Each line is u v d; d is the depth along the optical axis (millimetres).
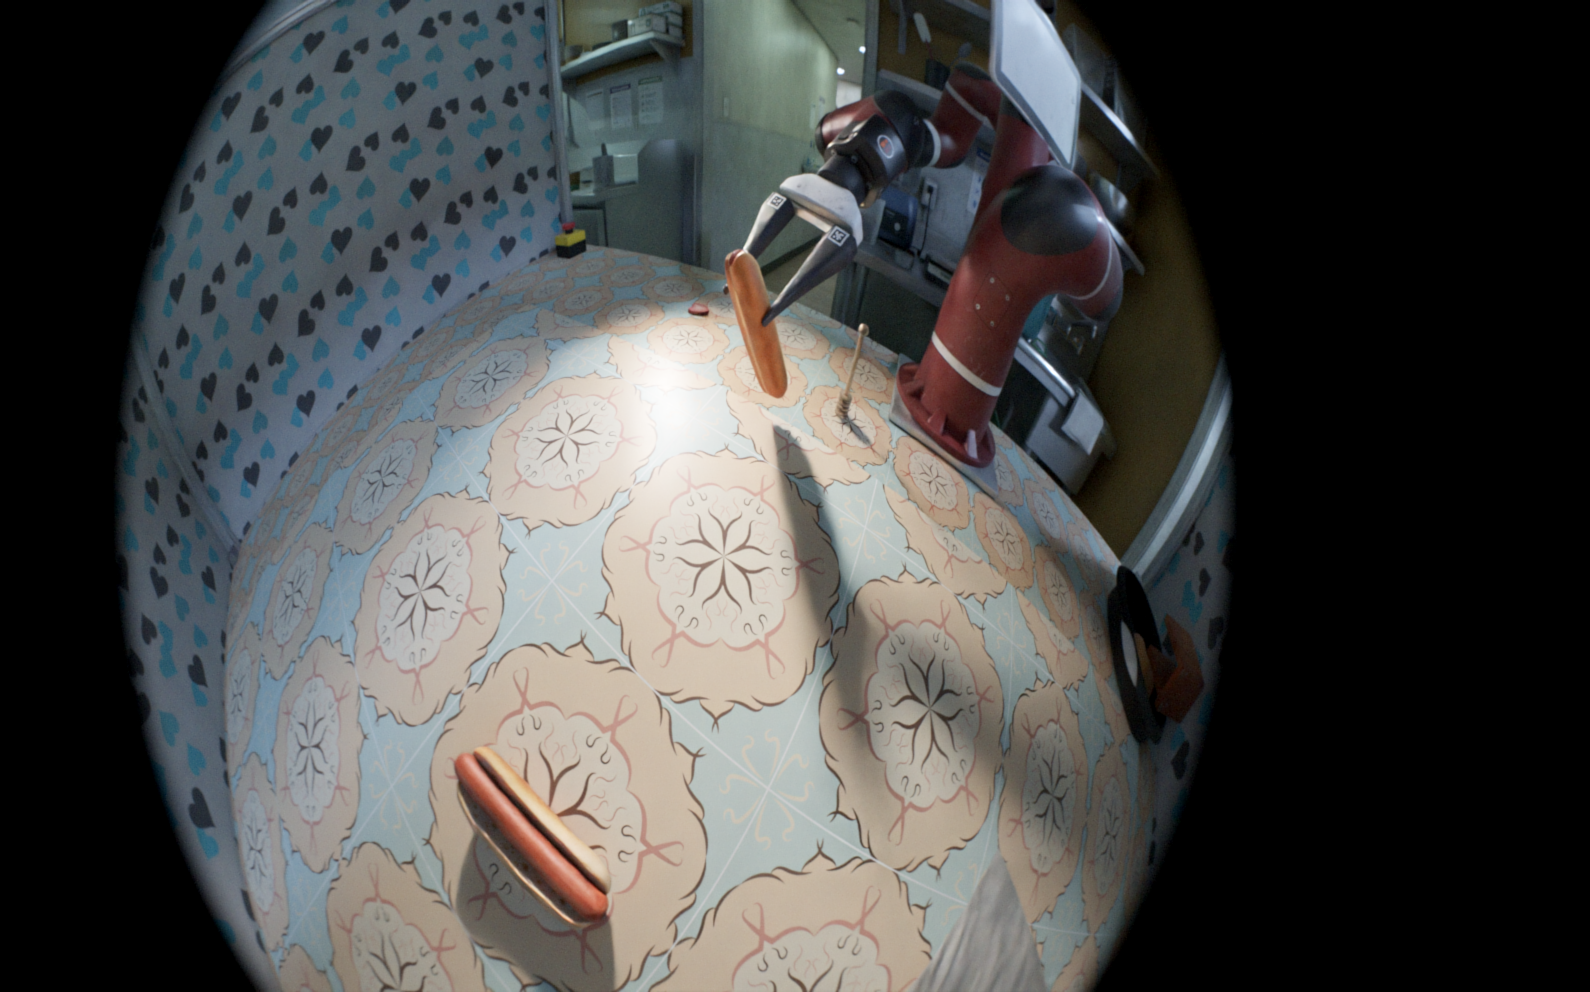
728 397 426
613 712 225
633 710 226
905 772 182
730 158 1877
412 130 382
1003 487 343
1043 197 118
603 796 191
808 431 393
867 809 173
